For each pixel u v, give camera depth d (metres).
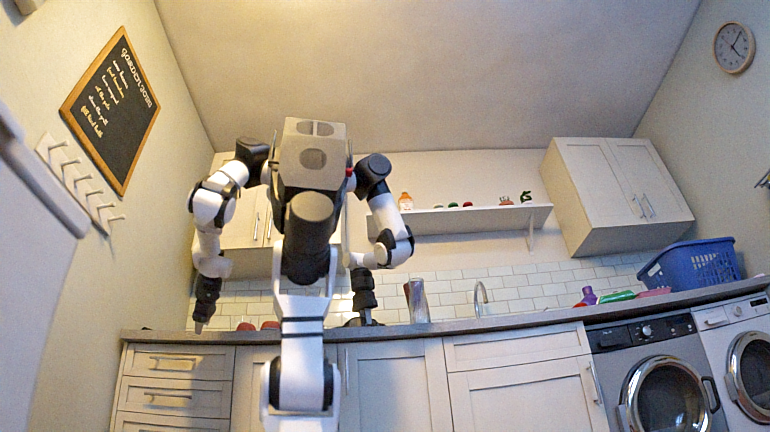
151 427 1.233
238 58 2.065
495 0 1.851
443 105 2.449
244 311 2.107
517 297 2.127
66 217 0.618
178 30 1.865
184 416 1.262
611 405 1.270
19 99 0.908
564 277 2.187
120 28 1.419
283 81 2.227
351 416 1.275
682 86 2.066
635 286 2.131
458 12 1.914
